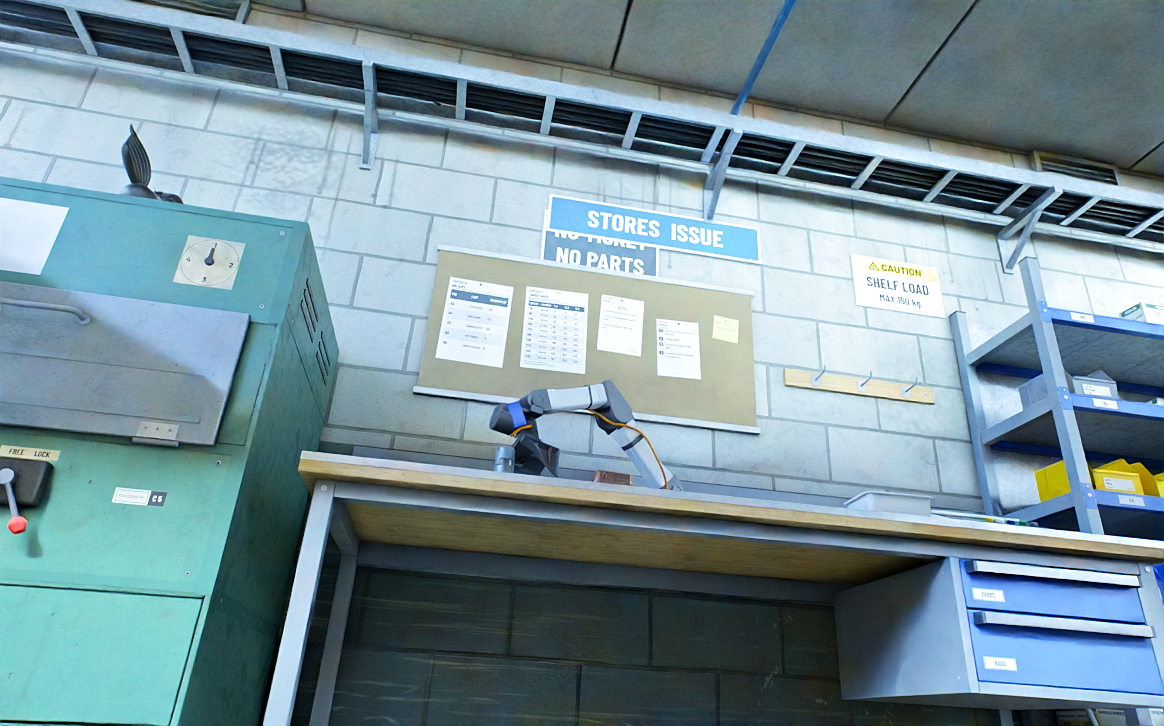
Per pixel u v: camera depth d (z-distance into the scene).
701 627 2.223
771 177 3.028
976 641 1.667
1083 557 1.815
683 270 2.751
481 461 2.284
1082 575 1.754
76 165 2.454
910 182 2.944
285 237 1.721
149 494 1.435
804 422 2.583
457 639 2.078
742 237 2.860
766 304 2.760
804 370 2.672
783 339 2.710
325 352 2.137
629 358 2.537
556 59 3.057
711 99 3.147
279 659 1.390
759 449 2.506
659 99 3.089
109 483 1.429
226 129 2.624
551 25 2.908
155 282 1.615
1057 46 2.888
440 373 2.381
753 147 2.784
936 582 1.775
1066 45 2.883
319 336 2.031
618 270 2.690
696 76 3.102
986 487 2.573
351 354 2.366
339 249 2.513
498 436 2.348
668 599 2.239
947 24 2.822
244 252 1.685
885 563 2.008
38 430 1.442
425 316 2.472
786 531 1.694
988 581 1.734
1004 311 2.972
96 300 1.557
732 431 2.507
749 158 2.891
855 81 3.085
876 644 1.985
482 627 2.104
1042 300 2.461
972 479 2.619
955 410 2.727
